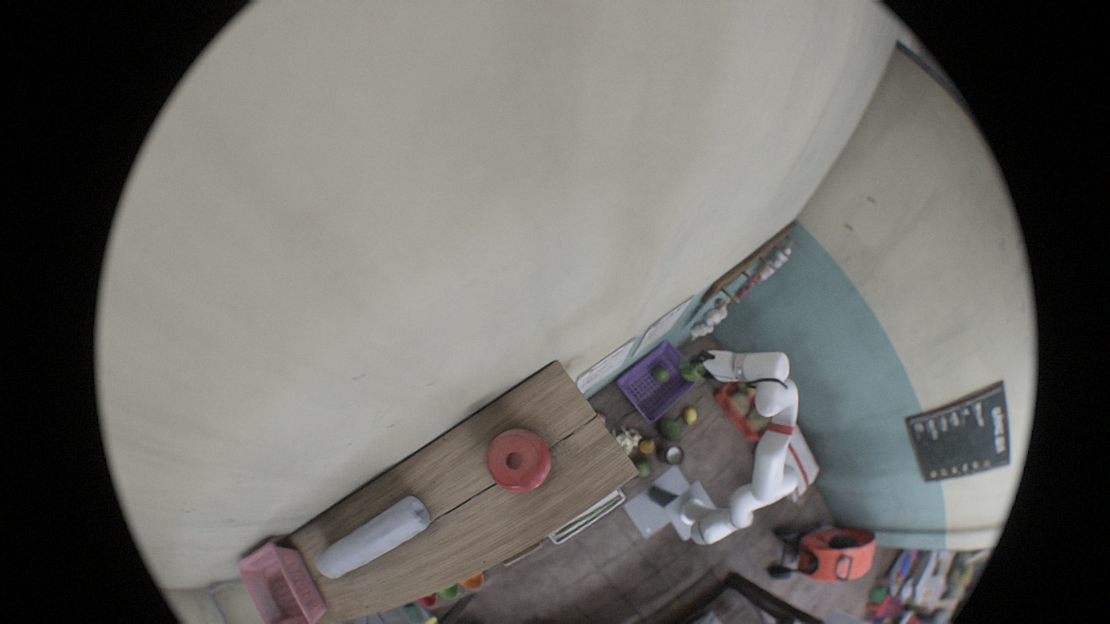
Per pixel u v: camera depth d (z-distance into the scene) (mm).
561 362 508
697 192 281
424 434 382
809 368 1319
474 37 61
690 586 1409
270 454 162
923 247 389
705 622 1156
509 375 404
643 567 1497
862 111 306
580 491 389
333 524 351
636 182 211
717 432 1818
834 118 276
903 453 716
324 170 72
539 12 60
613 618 1351
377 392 226
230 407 100
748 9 63
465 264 181
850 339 958
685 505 1101
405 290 163
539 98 106
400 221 122
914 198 335
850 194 617
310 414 177
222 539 142
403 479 393
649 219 276
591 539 1592
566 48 83
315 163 67
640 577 1469
